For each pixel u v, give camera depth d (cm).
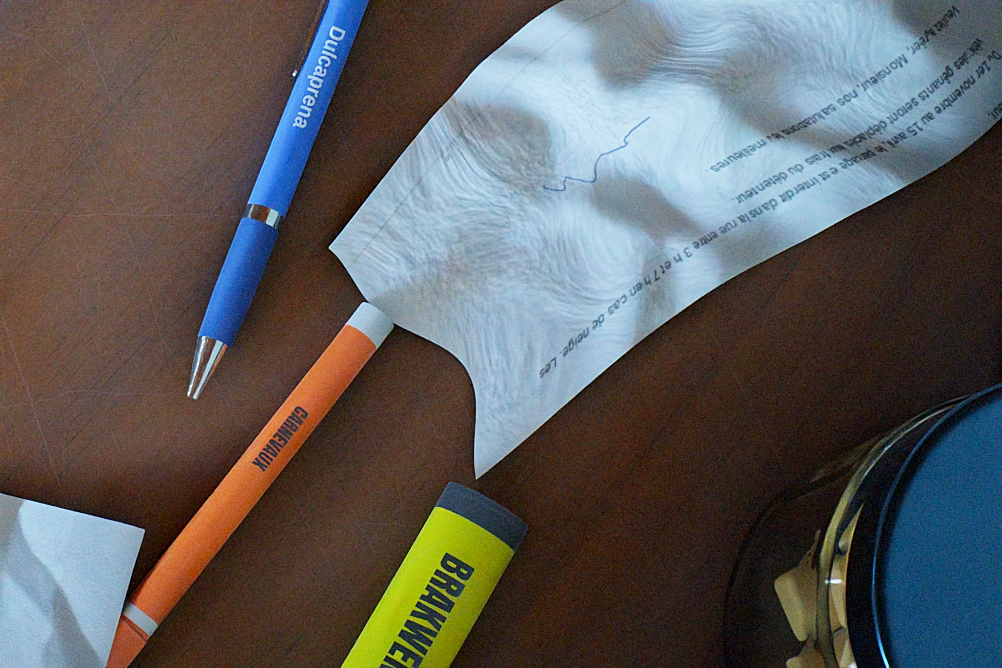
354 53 52.1
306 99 50.6
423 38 52.3
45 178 50.7
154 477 48.4
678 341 49.9
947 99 50.7
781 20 51.0
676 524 48.4
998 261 50.9
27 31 52.0
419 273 50.0
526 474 48.7
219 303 48.9
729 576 48.0
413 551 47.1
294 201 50.8
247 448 48.7
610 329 49.5
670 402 49.4
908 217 51.2
